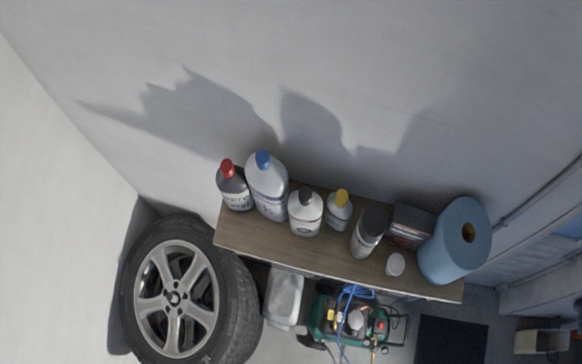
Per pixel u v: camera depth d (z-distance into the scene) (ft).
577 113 1.365
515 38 1.214
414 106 1.879
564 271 4.853
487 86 1.535
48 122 3.016
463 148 2.065
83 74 2.430
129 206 5.199
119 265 5.038
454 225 2.375
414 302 7.669
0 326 2.312
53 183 3.247
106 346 4.697
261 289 7.900
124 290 4.832
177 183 4.299
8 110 2.331
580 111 1.341
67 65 2.345
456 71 1.537
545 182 2.037
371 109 2.025
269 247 3.042
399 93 1.826
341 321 5.561
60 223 3.449
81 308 3.989
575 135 1.507
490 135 1.854
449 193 2.646
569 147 1.617
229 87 2.202
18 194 2.636
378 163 2.559
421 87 1.727
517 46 1.243
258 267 8.058
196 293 5.616
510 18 1.143
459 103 1.725
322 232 3.069
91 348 4.245
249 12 1.596
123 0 1.635
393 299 7.720
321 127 2.348
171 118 2.775
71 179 3.603
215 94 2.311
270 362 7.380
